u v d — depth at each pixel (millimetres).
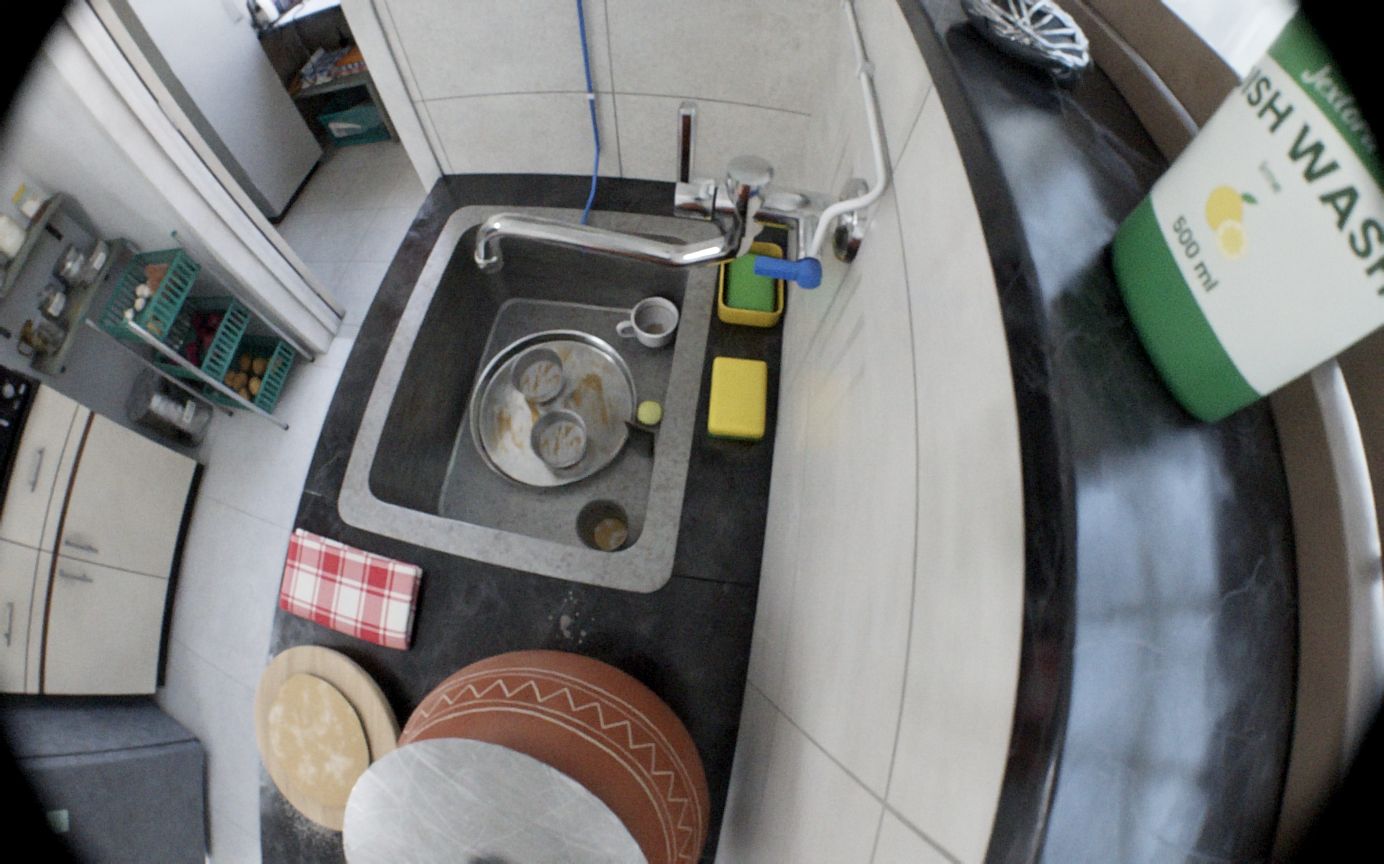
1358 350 60
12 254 454
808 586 315
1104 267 101
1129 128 137
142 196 688
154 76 509
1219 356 68
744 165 293
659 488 543
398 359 593
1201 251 65
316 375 1507
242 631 1170
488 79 543
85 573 739
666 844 224
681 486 544
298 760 372
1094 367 89
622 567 512
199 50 912
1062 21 116
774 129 588
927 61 156
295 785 359
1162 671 65
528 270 779
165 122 605
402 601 472
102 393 990
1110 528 76
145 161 593
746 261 629
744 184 287
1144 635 68
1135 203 115
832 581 266
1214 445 83
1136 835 51
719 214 318
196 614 1165
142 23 607
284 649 454
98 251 723
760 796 305
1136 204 115
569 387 797
